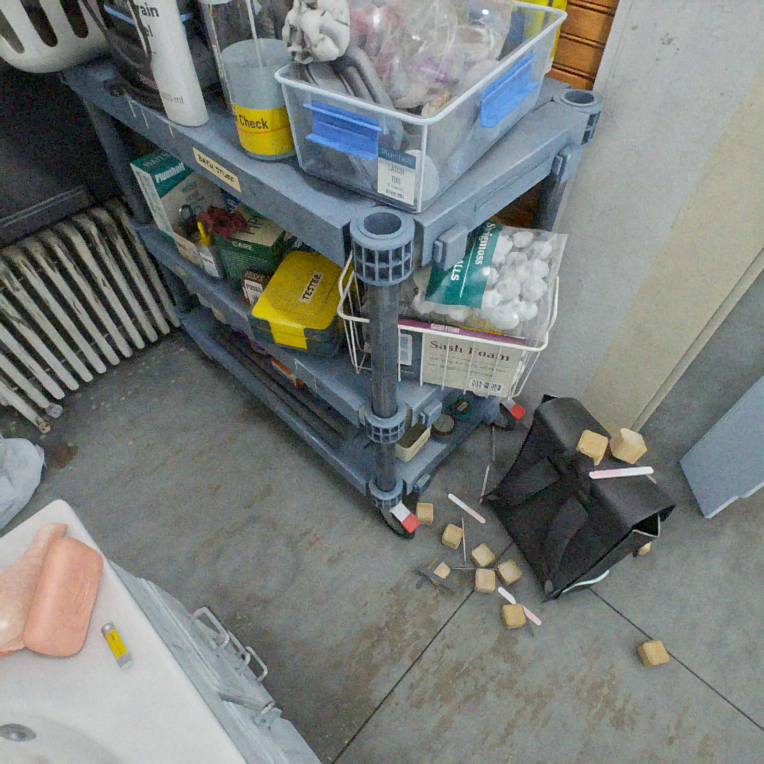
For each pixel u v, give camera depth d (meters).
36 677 0.434
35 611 0.407
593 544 0.991
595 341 1.107
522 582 1.224
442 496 1.362
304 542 1.290
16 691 0.428
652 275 0.920
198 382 1.608
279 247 0.978
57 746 0.444
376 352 0.748
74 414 1.540
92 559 0.465
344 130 0.547
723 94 0.689
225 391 1.585
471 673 1.109
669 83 0.725
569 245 1.008
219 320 1.472
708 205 0.784
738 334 1.703
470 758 1.018
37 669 0.438
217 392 1.583
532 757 1.018
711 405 1.529
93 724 0.413
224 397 1.571
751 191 0.733
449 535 1.251
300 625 1.172
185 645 0.635
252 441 1.474
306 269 0.959
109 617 0.463
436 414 0.950
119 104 0.836
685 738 1.033
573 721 1.053
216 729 0.411
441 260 0.640
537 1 0.704
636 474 0.895
